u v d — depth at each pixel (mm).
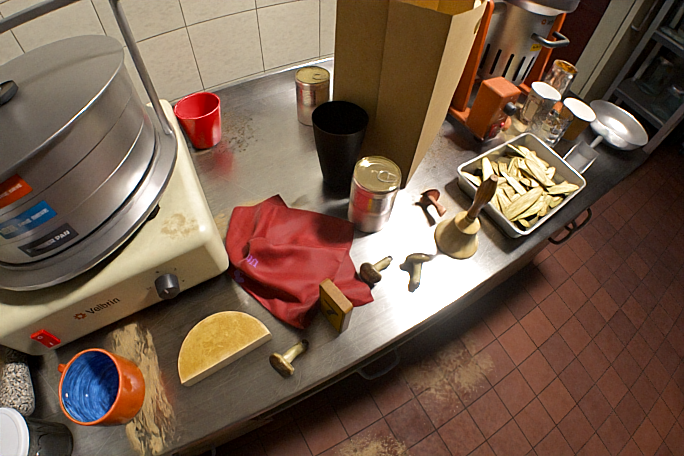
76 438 346
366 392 1155
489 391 1144
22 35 386
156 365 411
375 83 456
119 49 310
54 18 399
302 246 487
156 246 364
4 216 236
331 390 1159
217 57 622
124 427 361
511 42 571
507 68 619
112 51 308
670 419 1003
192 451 729
